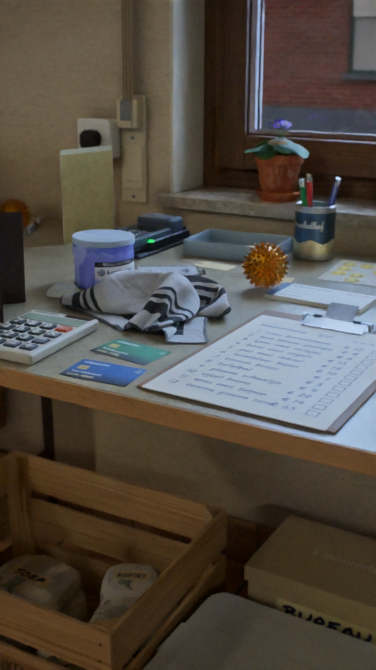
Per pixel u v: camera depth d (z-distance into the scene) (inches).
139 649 56.44
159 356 37.92
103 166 61.83
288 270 53.48
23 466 66.45
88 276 48.38
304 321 42.20
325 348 38.68
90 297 43.85
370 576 55.65
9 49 68.58
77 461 78.61
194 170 67.36
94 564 66.37
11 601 48.74
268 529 69.56
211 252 56.53
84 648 46.88
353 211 57.87
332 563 57.13
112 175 62.71
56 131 68.66
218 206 62.47
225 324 42.62
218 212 63.45
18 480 66.71
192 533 60.51
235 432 31.41
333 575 55.78
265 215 60.78
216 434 31.87
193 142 66.44
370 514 64.61
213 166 67.15
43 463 65.71
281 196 60.78
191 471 72.15
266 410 31.86
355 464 29.27
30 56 67.75
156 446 73.27
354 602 53.15
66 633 47.23
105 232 50.07
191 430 32.41
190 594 55.60
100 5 63.18
